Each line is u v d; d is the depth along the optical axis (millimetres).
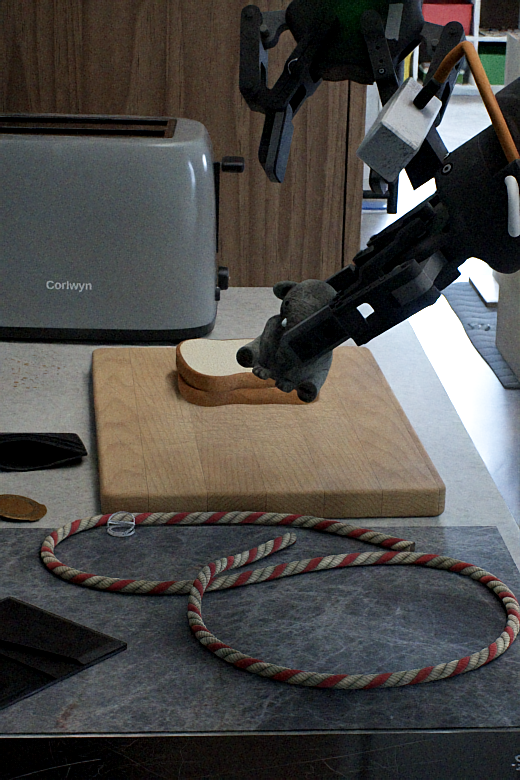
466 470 1439
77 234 1696
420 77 9090
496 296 5342
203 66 1868
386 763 992
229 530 1307
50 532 1295
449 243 993
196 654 1120
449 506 1366
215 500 1321
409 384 1642
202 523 1318
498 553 1280
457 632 1159
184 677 1091
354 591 1214
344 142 1904
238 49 1866
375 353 1729
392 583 1227
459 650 1134
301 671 1084
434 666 1095
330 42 1095
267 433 1443
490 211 981
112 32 1851
